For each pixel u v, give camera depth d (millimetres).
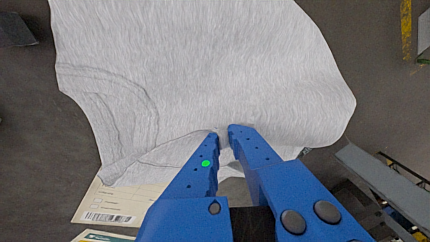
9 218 174
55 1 85
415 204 200
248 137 91
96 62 108
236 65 134
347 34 1090
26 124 124
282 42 131
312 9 944
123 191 190
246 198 277
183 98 138
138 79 120
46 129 130
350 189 417
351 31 1085
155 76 122
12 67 103
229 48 123
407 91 1608
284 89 127
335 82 132
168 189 66
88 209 193
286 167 54
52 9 89
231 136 96
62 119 128
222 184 235
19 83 108
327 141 117
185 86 134
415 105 1787
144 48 107
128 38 101
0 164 137
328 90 121
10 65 102
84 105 124
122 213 214
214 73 133
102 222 215
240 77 136
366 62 1269
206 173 71
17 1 87
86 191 178
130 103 129
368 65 1292
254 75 136
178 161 141
